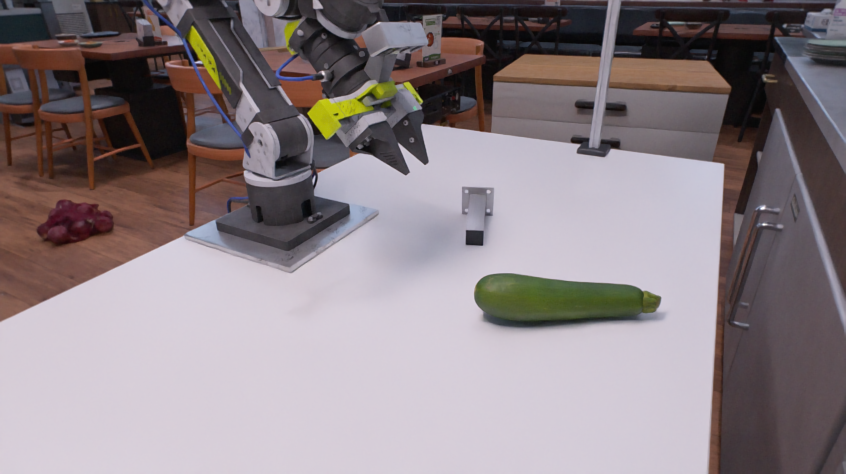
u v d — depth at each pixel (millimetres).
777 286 971
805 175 988
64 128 3558
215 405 442
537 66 1974
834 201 761
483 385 461
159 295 599
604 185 905
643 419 424
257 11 3176
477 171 976
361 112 532
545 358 494
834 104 937
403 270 645
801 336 741
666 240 713
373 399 447
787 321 839
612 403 441
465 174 962
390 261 666
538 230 745
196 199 2809
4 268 2145
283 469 384
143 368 486
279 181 685
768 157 1470
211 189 2942
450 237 727
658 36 3683
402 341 519
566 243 708
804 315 751
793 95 1338
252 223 720
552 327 537
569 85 1732
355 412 434
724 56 3889
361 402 444
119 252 2264
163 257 681
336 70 538
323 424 422
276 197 693
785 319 854
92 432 417
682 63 2016
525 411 433
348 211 779
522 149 1100
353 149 530
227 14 698
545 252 685
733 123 4113
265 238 687
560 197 857
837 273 689
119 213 2647
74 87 5651
